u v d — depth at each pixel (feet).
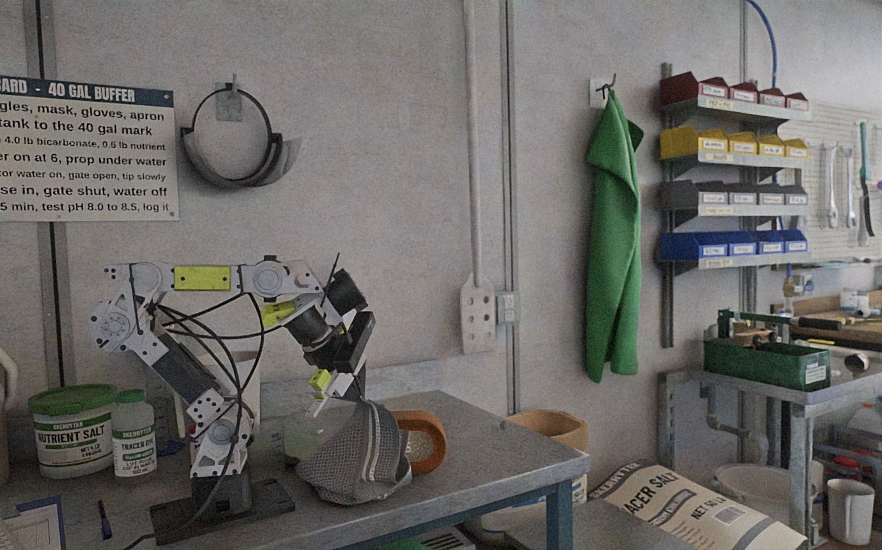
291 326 2.965
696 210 6.760
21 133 3.853
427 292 5.459
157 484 3.420
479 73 5.652
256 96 4.617
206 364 3.820
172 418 4.313
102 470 3.652
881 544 6.804
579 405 6.476
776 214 7.087
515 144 5.887
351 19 4.985
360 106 5.057
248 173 4.610
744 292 7.906
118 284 4.184
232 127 4.536
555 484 3.784
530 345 6.095
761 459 6.546
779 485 6.915
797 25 8.315
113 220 4.143
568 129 6.241
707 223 7.468
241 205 4.593
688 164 6.822
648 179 6.888
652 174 6.919
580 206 6.367
